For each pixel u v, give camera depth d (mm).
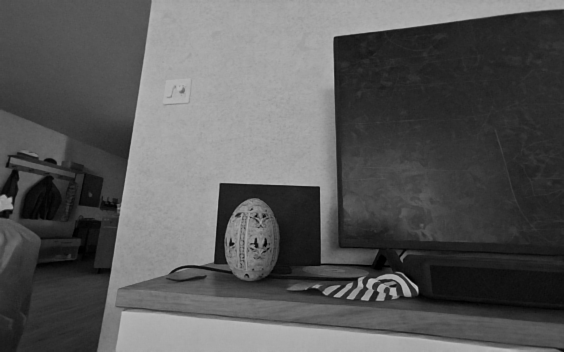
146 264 818
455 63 551
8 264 981
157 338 298
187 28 1000
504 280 283
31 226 3989
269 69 894
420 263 307
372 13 870
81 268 3647
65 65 2597
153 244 829
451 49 560
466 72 543
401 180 519
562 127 490
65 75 2764
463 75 543
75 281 2758
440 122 530
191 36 988
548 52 523
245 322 286
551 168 478
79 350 1216
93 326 1507
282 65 889
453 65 551
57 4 1905
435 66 558
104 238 3279
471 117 522
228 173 836
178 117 918
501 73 530
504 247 464
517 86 519
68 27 2112
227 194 541
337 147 560
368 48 595
